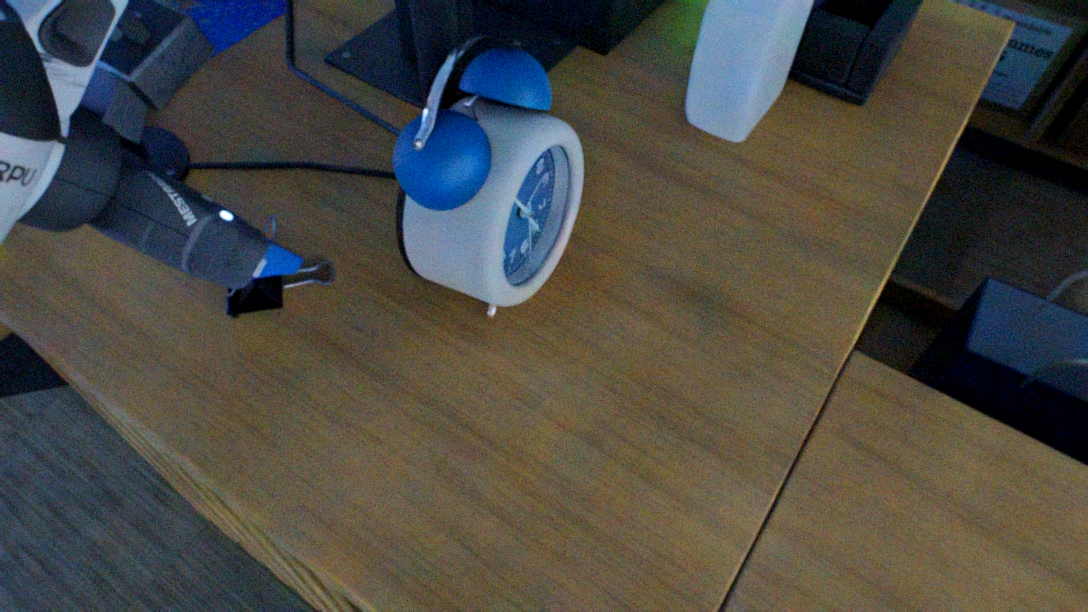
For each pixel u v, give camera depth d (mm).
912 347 940
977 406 679
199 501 967
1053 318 683
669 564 384
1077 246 1766
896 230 531
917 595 377
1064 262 1734
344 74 628
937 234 1780
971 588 380
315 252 508
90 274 492
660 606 371
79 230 515
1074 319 672
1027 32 1718
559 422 433
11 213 196
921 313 958
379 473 411
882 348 938
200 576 1263
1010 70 1795
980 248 1756
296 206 533
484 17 673
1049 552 392
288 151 568
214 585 1255
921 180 563
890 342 944
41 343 459
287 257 439
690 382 451
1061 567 387
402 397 441
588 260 508
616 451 422
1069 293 1678
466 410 436
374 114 597
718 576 381
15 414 1441
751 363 460
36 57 196
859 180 562
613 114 603
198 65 345
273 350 459
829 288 497
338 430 427
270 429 426
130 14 315
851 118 606
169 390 440
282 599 1243
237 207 532
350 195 541
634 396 444
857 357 464
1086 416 620
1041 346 711
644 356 462
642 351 464
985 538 396
